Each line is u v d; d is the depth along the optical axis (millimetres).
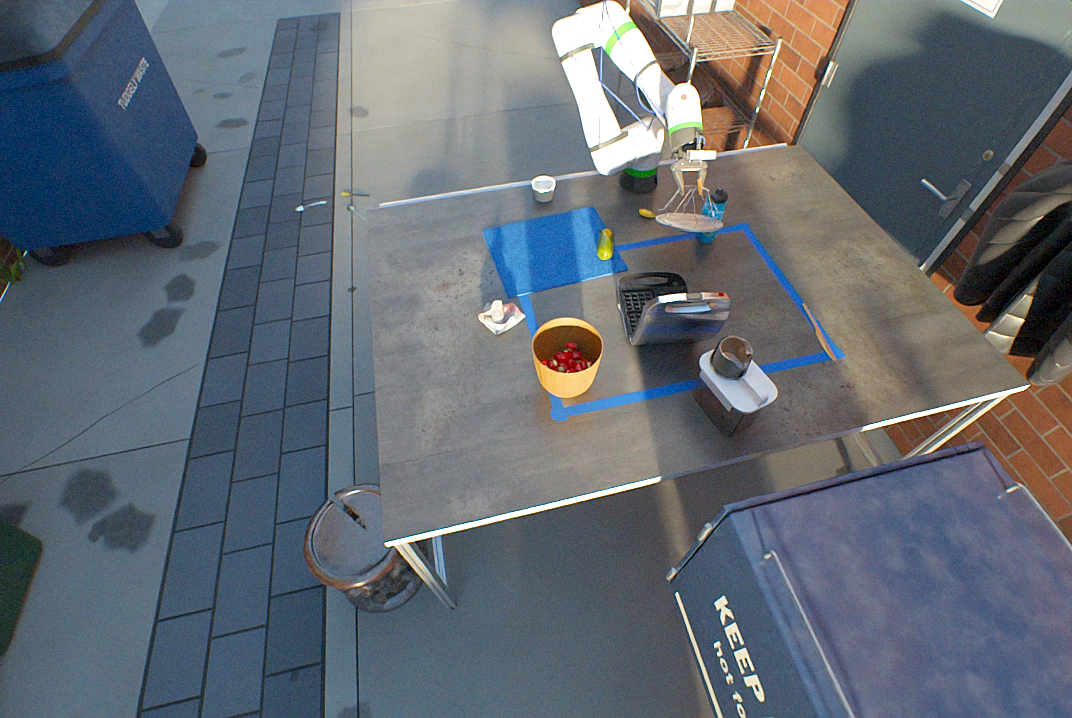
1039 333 1575
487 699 1784
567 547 2094
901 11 1912
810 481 2252
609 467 1318
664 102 1685
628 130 1808
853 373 1485
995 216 1549
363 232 3278
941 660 720
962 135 1781
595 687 1802
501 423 1398
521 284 1704
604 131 1739
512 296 1672
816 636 713
